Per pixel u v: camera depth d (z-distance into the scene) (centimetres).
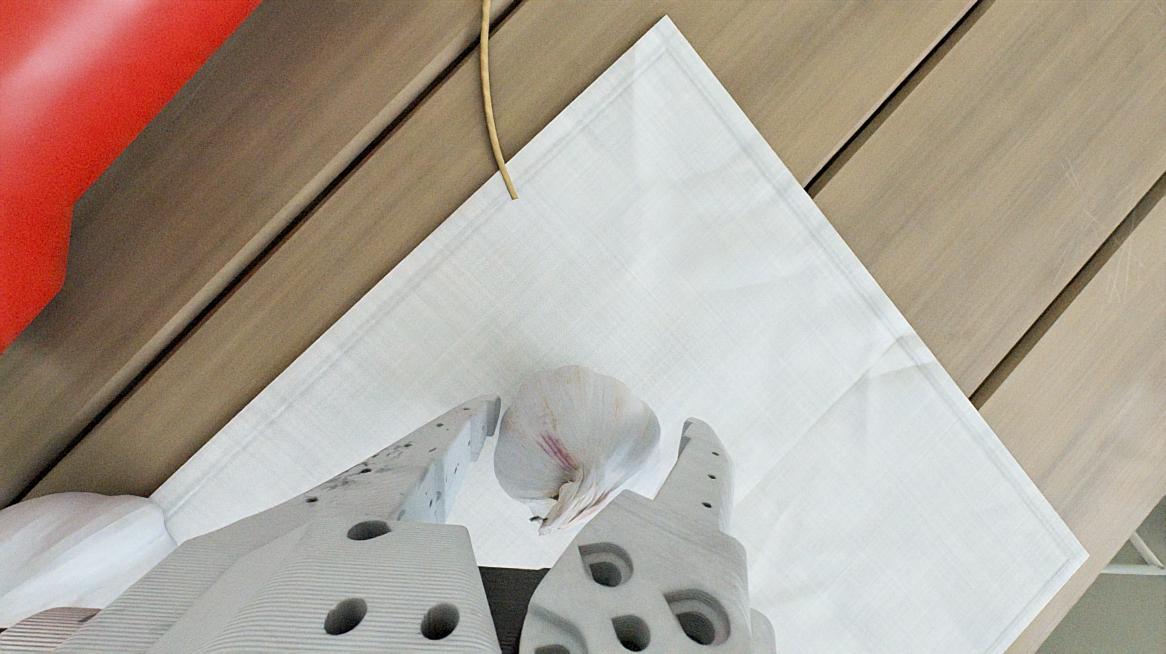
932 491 16.1
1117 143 16.4
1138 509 18.1
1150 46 16.3
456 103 12.5
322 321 12.5
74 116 8.5
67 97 8.3
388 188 12.4
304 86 11.9
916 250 15.4
